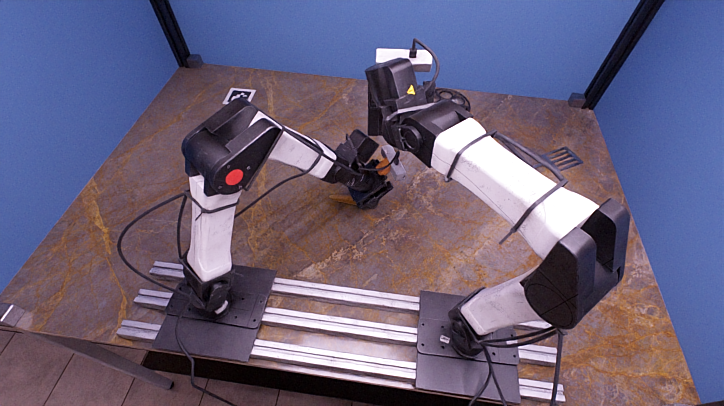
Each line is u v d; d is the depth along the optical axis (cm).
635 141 99.2
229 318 73.1
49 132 86.2
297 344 74.9
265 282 79.0
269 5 113.2
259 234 90.4
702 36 80.8
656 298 82.9
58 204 90.8
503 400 56.2
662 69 92.1
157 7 115.1
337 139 111.5
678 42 87.8
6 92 75.8
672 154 85.3
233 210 57.7
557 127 117.5
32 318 76.6
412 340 73.0
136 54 110.6
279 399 144.7
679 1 89.1
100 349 105.0
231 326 73.1
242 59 130.3
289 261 86.2
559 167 106.8
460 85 126.9
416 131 45.5
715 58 76.6
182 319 73.7
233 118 52.0
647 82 97.2
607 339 77.1
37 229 86.2
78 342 96.9
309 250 88.1
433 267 86.2
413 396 126.2
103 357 106.5
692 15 84.4
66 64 88.4
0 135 75.7
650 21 98.6
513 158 41.1
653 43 96.8
